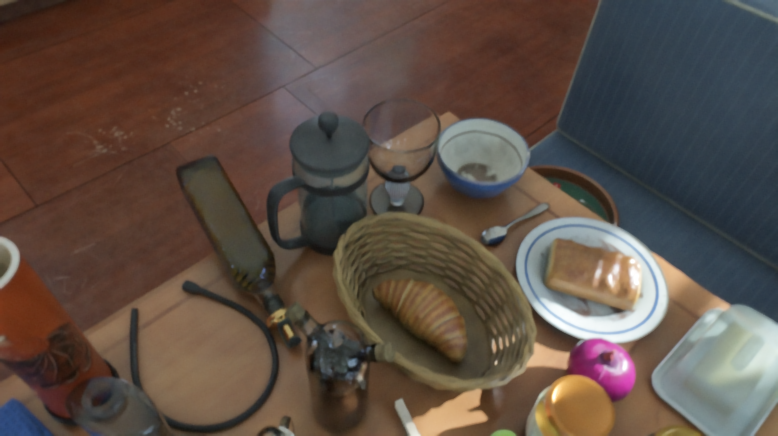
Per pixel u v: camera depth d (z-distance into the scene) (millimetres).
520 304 695
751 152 1090
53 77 2129
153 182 1844
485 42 2374
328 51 2299
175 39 2301
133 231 1725
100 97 2076
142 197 1805
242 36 2334
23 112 2012
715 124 1110
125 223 1742
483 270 744
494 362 720
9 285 490
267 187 1850
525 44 2374
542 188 920
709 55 1055
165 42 2286
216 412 684
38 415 678
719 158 1140
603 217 1249
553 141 1399
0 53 2196
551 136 1416
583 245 796
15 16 2334
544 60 2313
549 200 905
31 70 2147
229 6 2456
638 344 759
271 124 2030
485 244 848
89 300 1581
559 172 1297
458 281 783
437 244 844
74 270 1637
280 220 861
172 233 1725
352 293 750
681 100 1135
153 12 2403
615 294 759
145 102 2071
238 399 694
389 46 2335
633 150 1272
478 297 768
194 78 2163
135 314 751
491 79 2230
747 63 1018
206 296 777
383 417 687
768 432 698
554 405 603
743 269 1187
